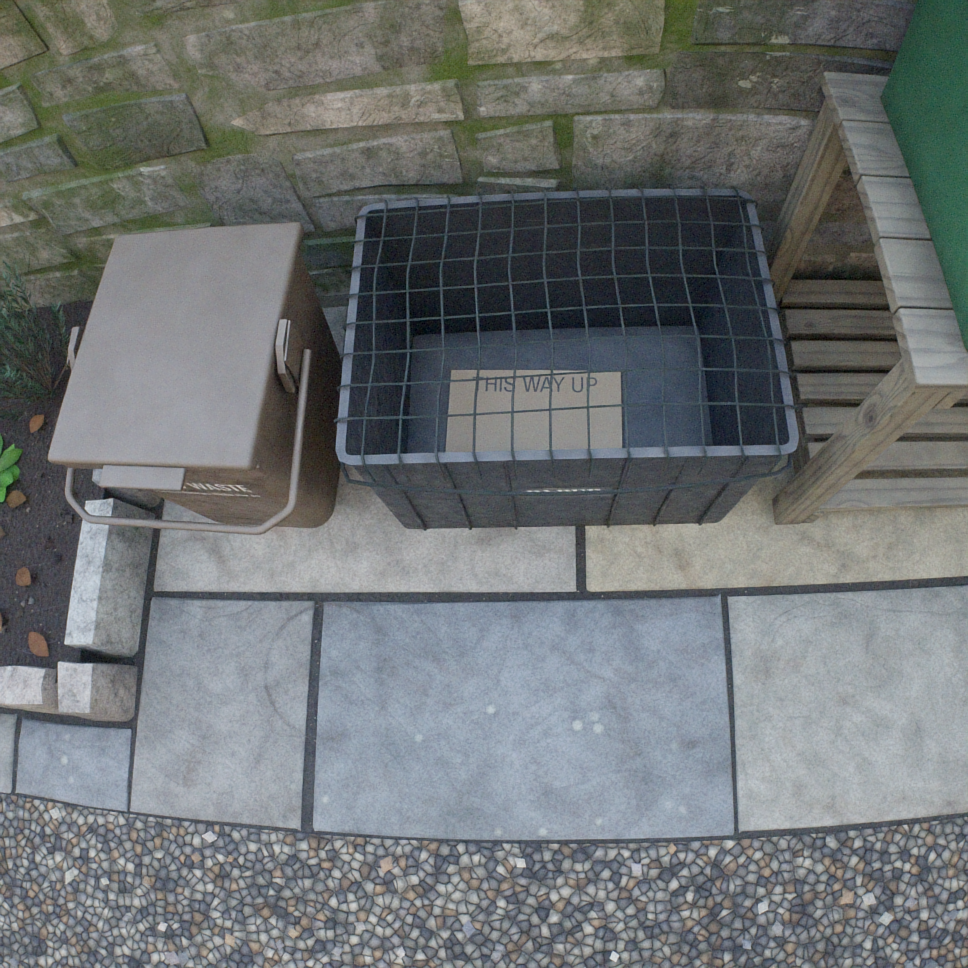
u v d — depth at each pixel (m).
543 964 0.932
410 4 0.726
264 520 1.138
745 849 0.951
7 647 1.084
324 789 1.044
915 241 0.649
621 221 0.888
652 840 0.974
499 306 1.180
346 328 0.896
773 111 0.855
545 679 1.060
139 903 1.015
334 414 1.141
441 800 1.022
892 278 0.638
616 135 0.916
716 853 0.955
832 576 1.056
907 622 1.018
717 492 0.948
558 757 1.023
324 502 1.121
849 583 1.055
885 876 0.908
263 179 1.009
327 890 0.998
